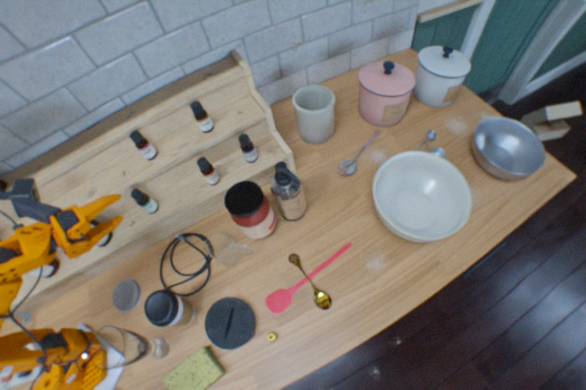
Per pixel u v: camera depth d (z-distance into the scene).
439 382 1.074
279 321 0.495
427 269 0.506
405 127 0.686
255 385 0.441
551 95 1.830
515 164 0.584
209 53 0.569
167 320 0.417
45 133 0.499
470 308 1.213
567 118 1.552
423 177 0.580
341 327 0.476
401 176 0.587
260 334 0.486
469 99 0.713
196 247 0.585
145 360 0.477
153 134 0.562
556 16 1.307
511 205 0.544
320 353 0.457
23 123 0.462
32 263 0.284
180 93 0.546
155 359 0.477
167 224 0.564
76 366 0.427
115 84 0.510
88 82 0.476
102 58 0.459
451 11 0.779
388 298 0.490
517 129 0.583
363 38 0.739
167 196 0.585
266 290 0.527
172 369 0.466
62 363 0.404
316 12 0.609
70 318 0.534
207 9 0.491
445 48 0.605
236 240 0.588
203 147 0.558
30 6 0.353
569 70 1.947
